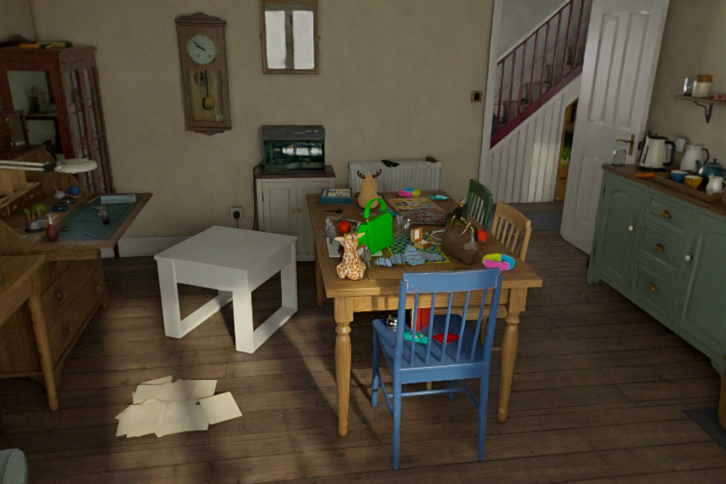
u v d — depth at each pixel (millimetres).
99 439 2547
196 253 3280
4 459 1520
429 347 2261
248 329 3187
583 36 6713
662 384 3016
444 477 2351
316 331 3494
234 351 3260
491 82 4610
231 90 4345
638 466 2436
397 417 2324
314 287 4107
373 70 4453
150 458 2436
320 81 4421
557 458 2470
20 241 2624
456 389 2576
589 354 3288
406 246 2734
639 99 4079
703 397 2915
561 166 6314
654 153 3722
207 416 2652
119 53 4148
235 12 4172
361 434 2594
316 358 3200
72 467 2384
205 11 4141
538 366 3158
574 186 4953
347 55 4387
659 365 3191
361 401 2828
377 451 2490
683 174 3388
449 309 2182
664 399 2892
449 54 4501
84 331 3461
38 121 3913
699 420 2730
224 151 4487
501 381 2623
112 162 4390
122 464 2401
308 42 4304
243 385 2945
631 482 2347
